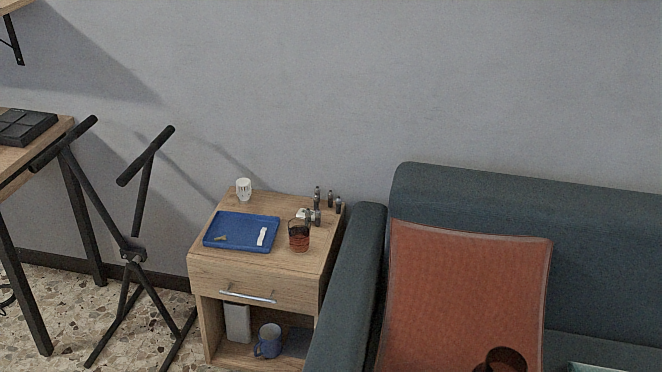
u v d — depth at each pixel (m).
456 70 1.507
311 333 1.975
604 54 1.404
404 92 1.574
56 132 1.796
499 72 1.486
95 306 2.162
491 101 1.535
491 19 1.414
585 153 1.562
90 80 1.776
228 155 1.826
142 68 1.711
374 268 1.525
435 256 1.418
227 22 1.569
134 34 1.652
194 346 2.019
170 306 2.172
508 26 1.415
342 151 1.726
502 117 1.554
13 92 1.869
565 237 1.424
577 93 1.473
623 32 1.366
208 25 1.586
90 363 1.926
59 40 1.718
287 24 1.535
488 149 1.618
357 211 1.716
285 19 1.528
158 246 2.137
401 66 1.533
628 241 1.391
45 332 1.917
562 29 1.392
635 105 1.459
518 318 1.359
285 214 1.755
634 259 1.417
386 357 1.402
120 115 1.828
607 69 1.423
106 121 1.854
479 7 1.404
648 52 1.380
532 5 1.376
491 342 1.350
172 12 1.587
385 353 1.406
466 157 1.647
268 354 1.875
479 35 1.443
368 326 1.488
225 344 1.933
